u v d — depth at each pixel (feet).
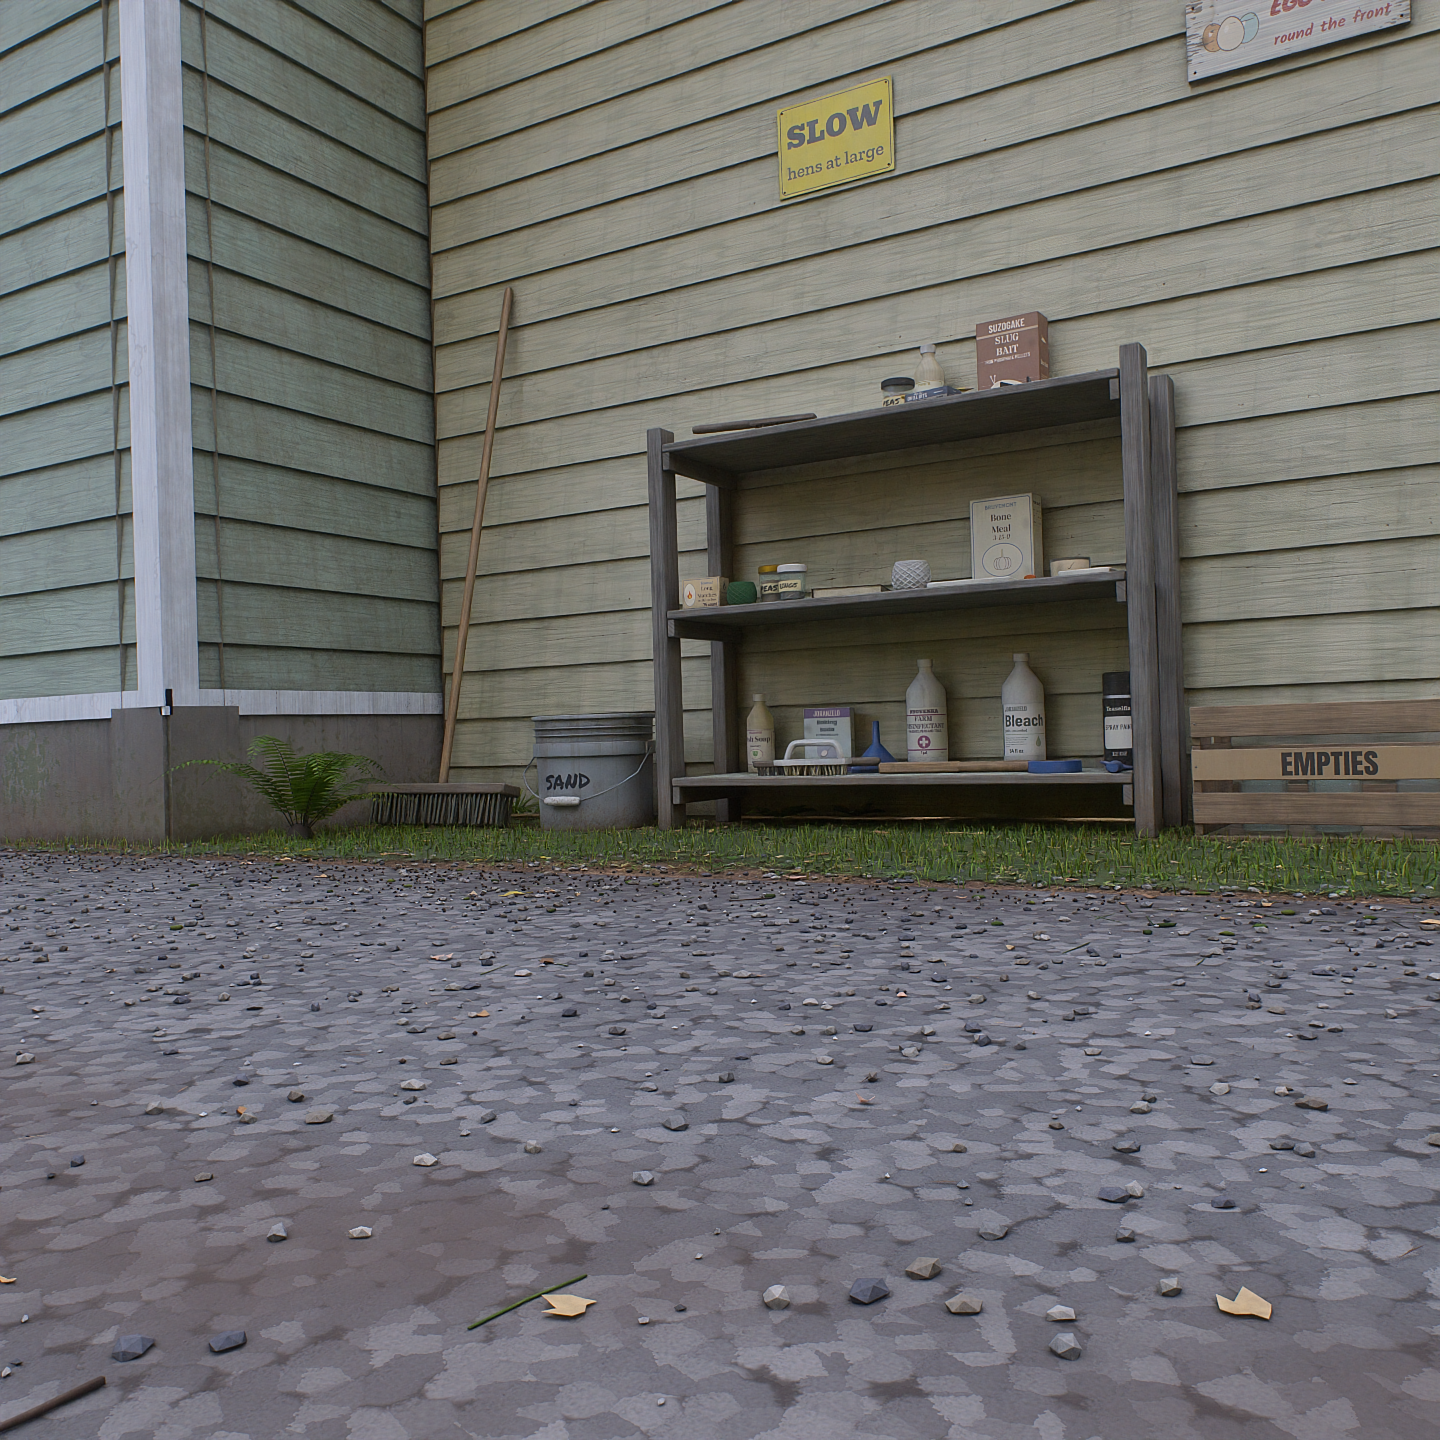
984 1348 1.462
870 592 8.726
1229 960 3.739
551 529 11.278
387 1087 2.647
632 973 3.828
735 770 10.218
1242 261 8.334
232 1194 2.042
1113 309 8.767
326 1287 1.681
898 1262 1.704
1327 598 8.093
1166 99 8.558
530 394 11.376
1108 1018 3.060
